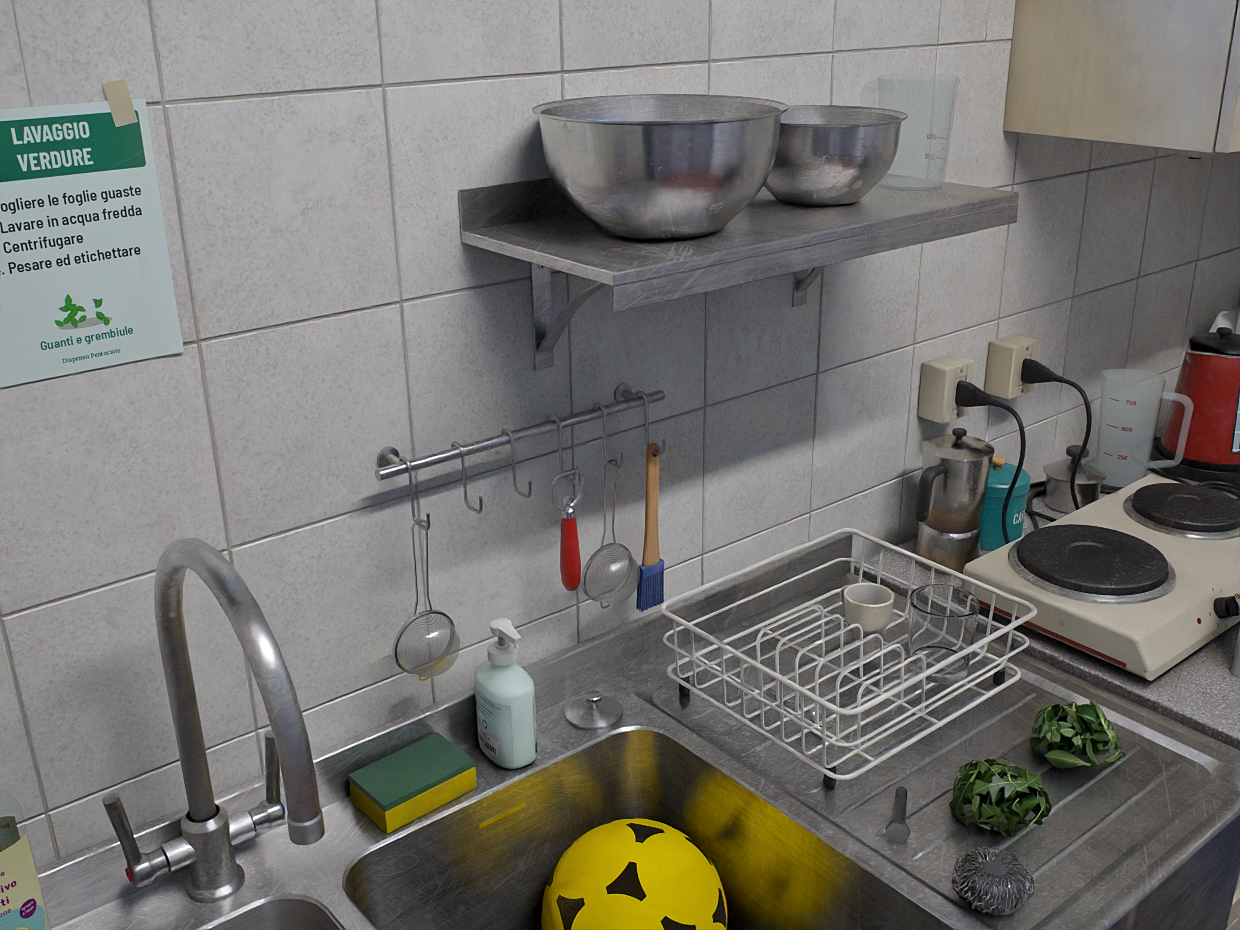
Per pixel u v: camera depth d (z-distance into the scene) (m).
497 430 1.286
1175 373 2.246
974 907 1.108
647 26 1.259
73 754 1.088
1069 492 1.876
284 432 1.130
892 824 1.194
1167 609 1.475
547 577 1.392
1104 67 1.559
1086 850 1.184
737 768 1.303
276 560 1.163
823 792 1.273
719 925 1.266
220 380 1.076
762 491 1.591
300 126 1.056
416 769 1.251
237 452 1.106
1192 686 1.437
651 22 1.261
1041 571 1.538
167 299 1.023
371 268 1.138
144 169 0.981
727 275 1.099
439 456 1.200
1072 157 1.827
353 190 1.104
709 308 1.434
